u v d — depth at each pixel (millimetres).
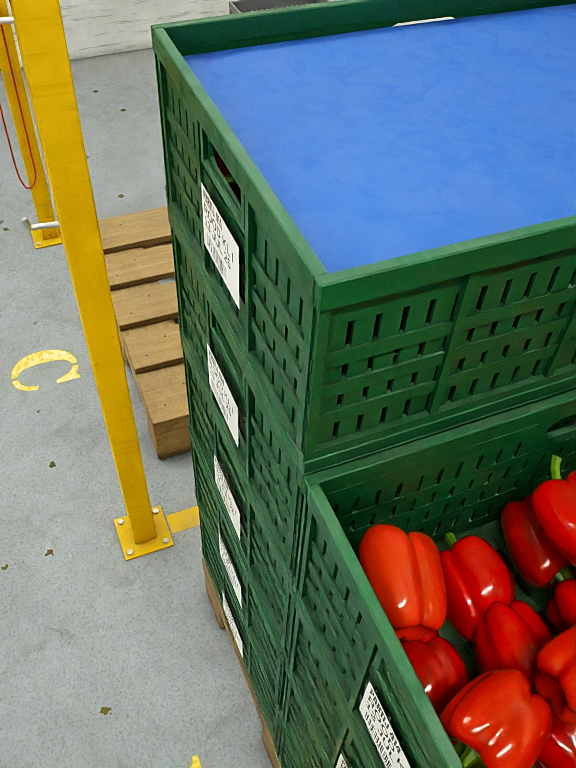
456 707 554
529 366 644
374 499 673
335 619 656
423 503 720
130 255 2086
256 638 1139
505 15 810
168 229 2170
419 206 563
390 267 473
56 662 1472
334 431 639
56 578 1592
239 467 863
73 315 2125
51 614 1538
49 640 1501
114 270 2042
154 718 1410
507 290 553
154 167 2633
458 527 798
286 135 624
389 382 677
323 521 592
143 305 1954
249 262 603
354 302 482
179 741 1384
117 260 2070
